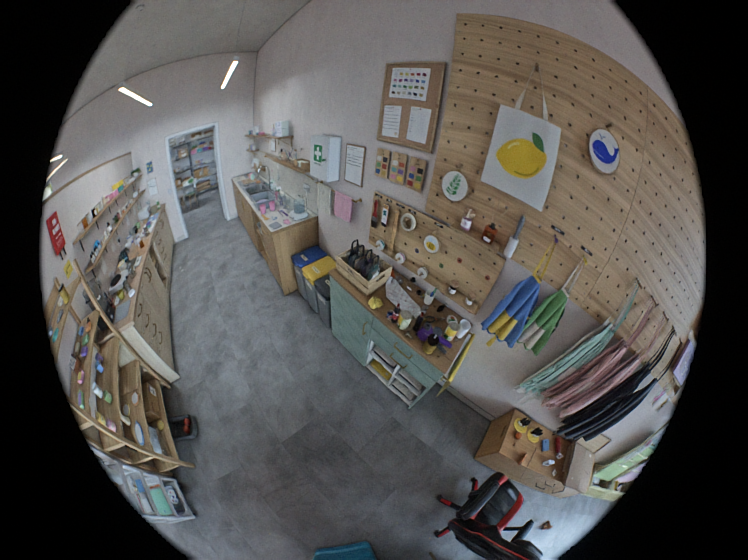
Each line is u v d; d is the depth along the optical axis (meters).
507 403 1.153
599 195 0.439
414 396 1.510
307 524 0.517
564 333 0.741
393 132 1.191
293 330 2.010
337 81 1.348
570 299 0.670
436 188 1.107
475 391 1.391
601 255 0.490
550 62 0.362
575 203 0.557
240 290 2.289
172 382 1.021
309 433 1.198
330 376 1.673
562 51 0.276
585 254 0.567
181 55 1.042
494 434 1.071
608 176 0.369
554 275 0.729
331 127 1.604
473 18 0.487
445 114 0.889
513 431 0.919
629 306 0.324
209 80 1.907
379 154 1.336
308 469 0.937
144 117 1.160
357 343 1.627
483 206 0.939
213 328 1.734
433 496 0.793
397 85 1.021
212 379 1.284
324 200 1.888
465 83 0.732
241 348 1.670
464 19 0.521
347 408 1.445
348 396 1.540
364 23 0.923
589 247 0.542
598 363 0.470
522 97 0.549
